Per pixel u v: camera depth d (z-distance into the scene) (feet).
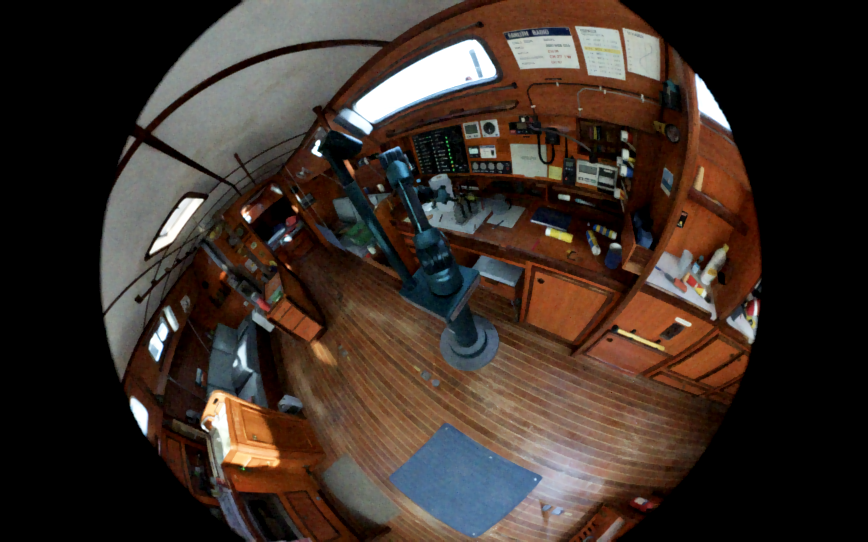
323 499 1.779
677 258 1.192
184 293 3.240
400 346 5.271
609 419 1.931
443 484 2.256
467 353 4.093
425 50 1.121
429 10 0.503
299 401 4.449
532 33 0.519
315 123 3.115
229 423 1.412
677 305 0.927
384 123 2.910
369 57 1.260
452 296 2.707
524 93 1.363
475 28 0.683
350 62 1.231
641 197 1.146
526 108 1.585
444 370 4.395
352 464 2.882
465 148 3.458
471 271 2.909
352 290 7.771
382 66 1.451
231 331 6.135
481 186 4.334
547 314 3.251
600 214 2.565
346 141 1.450
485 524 1.141
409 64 1.377
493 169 3.388
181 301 2.903
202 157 0.947
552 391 3.095
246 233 6.389
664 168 0.643
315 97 1.846
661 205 0.833
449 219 3.924
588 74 0.642
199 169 1.085
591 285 2.079
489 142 3.037
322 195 9.083
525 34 0.565
